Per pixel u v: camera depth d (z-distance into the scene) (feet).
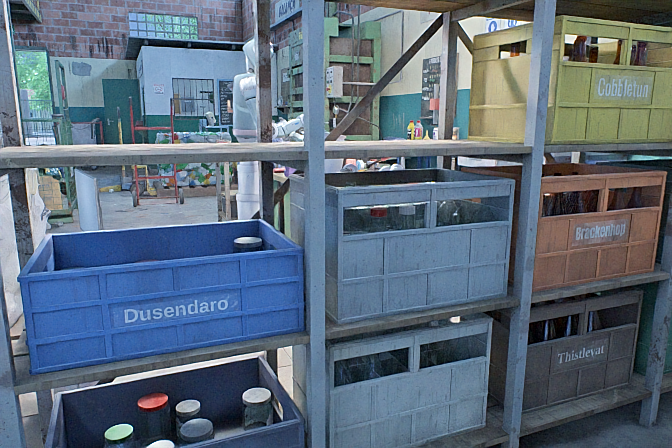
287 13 31.573
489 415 5.196
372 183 5.155
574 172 6.225
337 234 3.857
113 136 39.402
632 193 5.546
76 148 3.738
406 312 4.240
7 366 3.025
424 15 17.883
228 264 3.557
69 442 4.448
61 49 37.700
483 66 5.193
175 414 4.798
